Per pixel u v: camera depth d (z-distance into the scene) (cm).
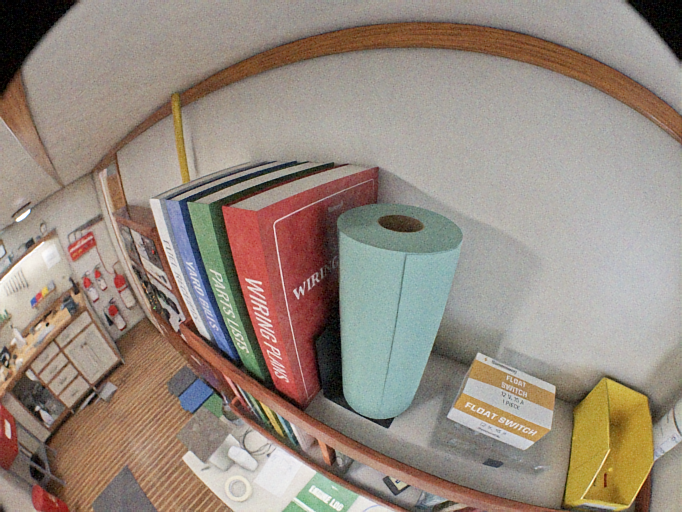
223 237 23.2
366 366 27.9
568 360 30.6
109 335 218.6
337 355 37.0
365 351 26.5
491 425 26.9
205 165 49.0
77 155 43.0
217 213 21.5
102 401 164.5
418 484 26.5
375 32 18.4
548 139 18.4
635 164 12.4
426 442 32.0
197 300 37.6
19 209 45.9
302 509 74.3
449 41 15.9
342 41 20.7
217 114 38.6
